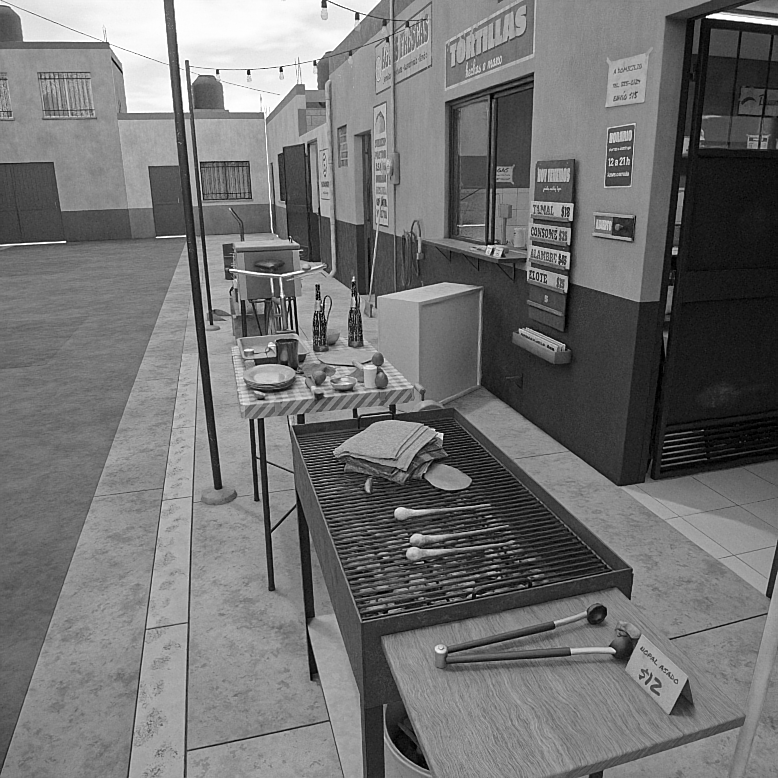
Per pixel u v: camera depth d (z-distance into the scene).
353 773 1.415
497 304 4.421
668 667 0.826
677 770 1.640
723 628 2.172
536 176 3.645
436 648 0.901
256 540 2.781
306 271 3.616
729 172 2.846
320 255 12.410
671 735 0.777
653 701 0.832
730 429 3.313
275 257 4.279
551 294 3.622
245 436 3.930
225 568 2.579
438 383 4.371
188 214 2.723
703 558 2.585
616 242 3.037
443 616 0.993
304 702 1.898
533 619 1.000
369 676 0.990
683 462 3.474
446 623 0.995
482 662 0.911
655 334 2.995
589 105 3.124
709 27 2.590
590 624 0.985
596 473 3.365
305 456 1.611
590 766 0.744
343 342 2.956
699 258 2.940
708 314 3.051
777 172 2.918
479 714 0.820
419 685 0.871
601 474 3.352
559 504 1.299
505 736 0.785
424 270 5.884
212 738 1.770
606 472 3.317
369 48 6.947
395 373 2.470
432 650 0.937
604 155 3.052
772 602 0.967
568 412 3.636
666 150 2.722
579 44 3.144
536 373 3.966
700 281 2.959
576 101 3.229
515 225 6.145
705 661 2.023
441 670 0.897
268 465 3.522
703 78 2.653
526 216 6.146
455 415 1.848
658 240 2.846
